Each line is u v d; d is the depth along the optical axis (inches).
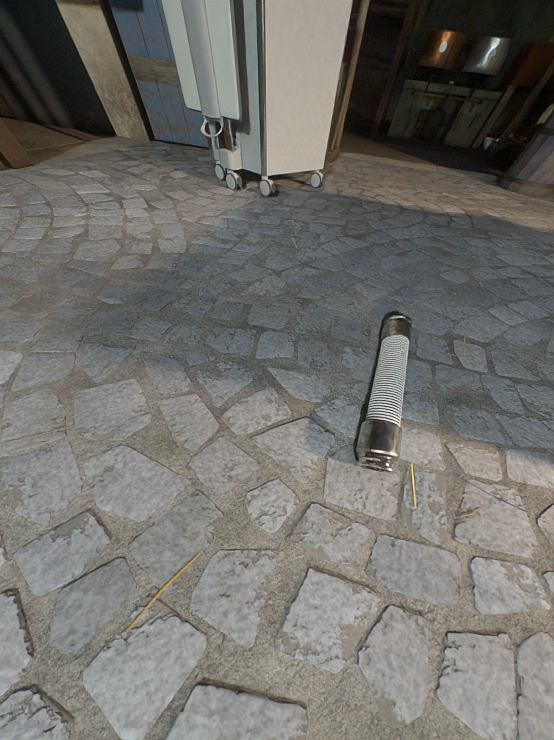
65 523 11.94
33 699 8.72
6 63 55.30
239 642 10.03
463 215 47.81
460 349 22.65
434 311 26.20
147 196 39.61
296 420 16.70
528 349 23.68
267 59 29.96
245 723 8.78
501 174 77.28
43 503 12.38
